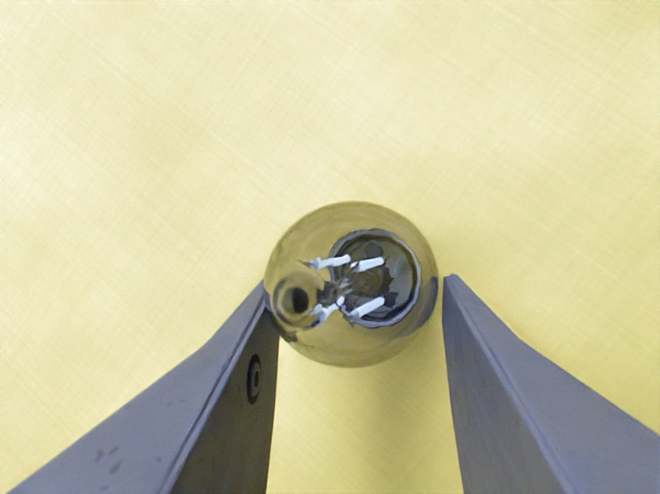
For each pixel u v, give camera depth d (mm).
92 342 171
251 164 160
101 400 169
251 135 161
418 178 148
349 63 154
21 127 180
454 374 93
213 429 64
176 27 168
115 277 170
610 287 136
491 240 143
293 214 156
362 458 149
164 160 167
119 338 168
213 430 64
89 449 56
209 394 66
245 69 162
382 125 151
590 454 53
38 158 178
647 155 135
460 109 146
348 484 150
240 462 76
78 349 172
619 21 138
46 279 176
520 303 141
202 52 165
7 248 180
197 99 165
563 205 139
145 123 169
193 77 166
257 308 90
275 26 160
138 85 170
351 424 150
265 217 159
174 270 165
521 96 143
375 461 148
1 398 178
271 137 159
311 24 157
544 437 56
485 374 74
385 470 147
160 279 166
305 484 153
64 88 177
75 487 51
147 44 170
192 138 165
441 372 145
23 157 179
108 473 53
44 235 176
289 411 155
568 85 140
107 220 171
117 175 171
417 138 149
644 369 133
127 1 172
